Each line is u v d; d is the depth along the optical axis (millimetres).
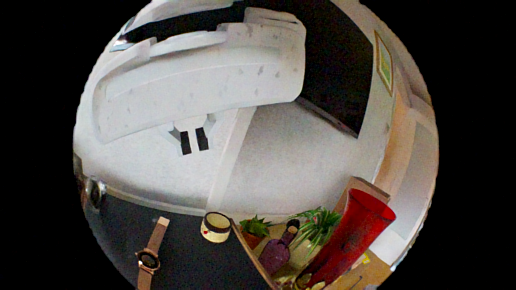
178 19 242
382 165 1972
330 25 400
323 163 678
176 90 104
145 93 93
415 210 991
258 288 210
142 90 90
